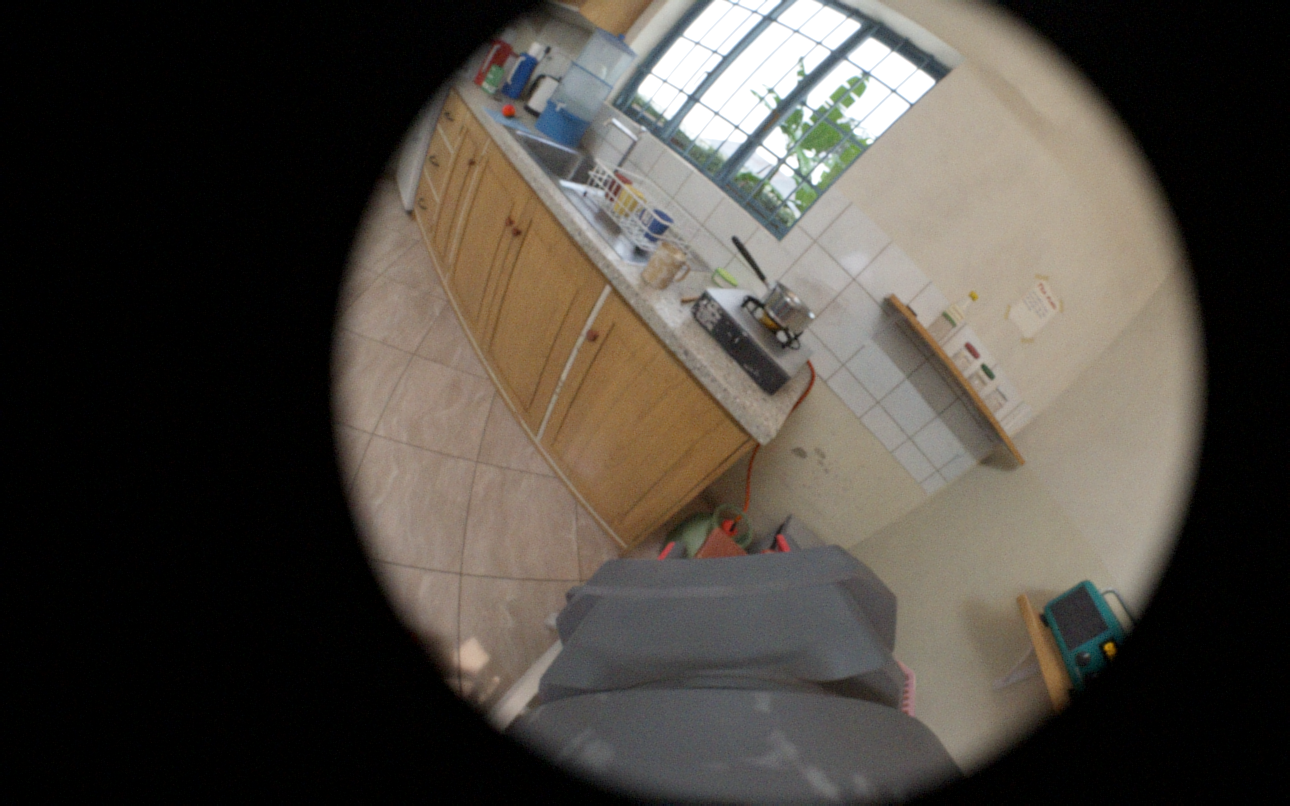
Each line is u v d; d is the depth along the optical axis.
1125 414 0.602
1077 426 0.762
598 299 0.737
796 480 1.359
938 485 1.169
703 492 1.520
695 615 0.071
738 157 1.207
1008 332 0.953
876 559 1.152
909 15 0.695
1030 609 0.386
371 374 0.628
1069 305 0.848
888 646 0.084
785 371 0.737
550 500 0.974
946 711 0.438
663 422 0.769
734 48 1.026
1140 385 0.596
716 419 0.718
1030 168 0.765
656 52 1.120
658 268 0.696
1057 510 0.637
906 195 0.940
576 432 0.893
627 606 0.073
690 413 0.744
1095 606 0.309
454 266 0.941
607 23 0.870
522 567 0.742
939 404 1.090
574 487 0.981
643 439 0.807
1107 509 0.496
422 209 0.974
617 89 1.196
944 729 0.401
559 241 0.727
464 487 0.748
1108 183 0.661
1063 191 0.744
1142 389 0.582
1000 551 0.711
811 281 1.113
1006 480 0.903
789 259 1.114
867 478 1.260
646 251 0.857
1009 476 0.903
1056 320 0.879
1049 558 0.557
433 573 0.517
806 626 0.065
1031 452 0.886
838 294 1.098
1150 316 0.667
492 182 0.763
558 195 0.680
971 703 0.415
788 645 0.058
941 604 0.731
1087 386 0.820
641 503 0.893
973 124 0.785
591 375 0.815
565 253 0.730
